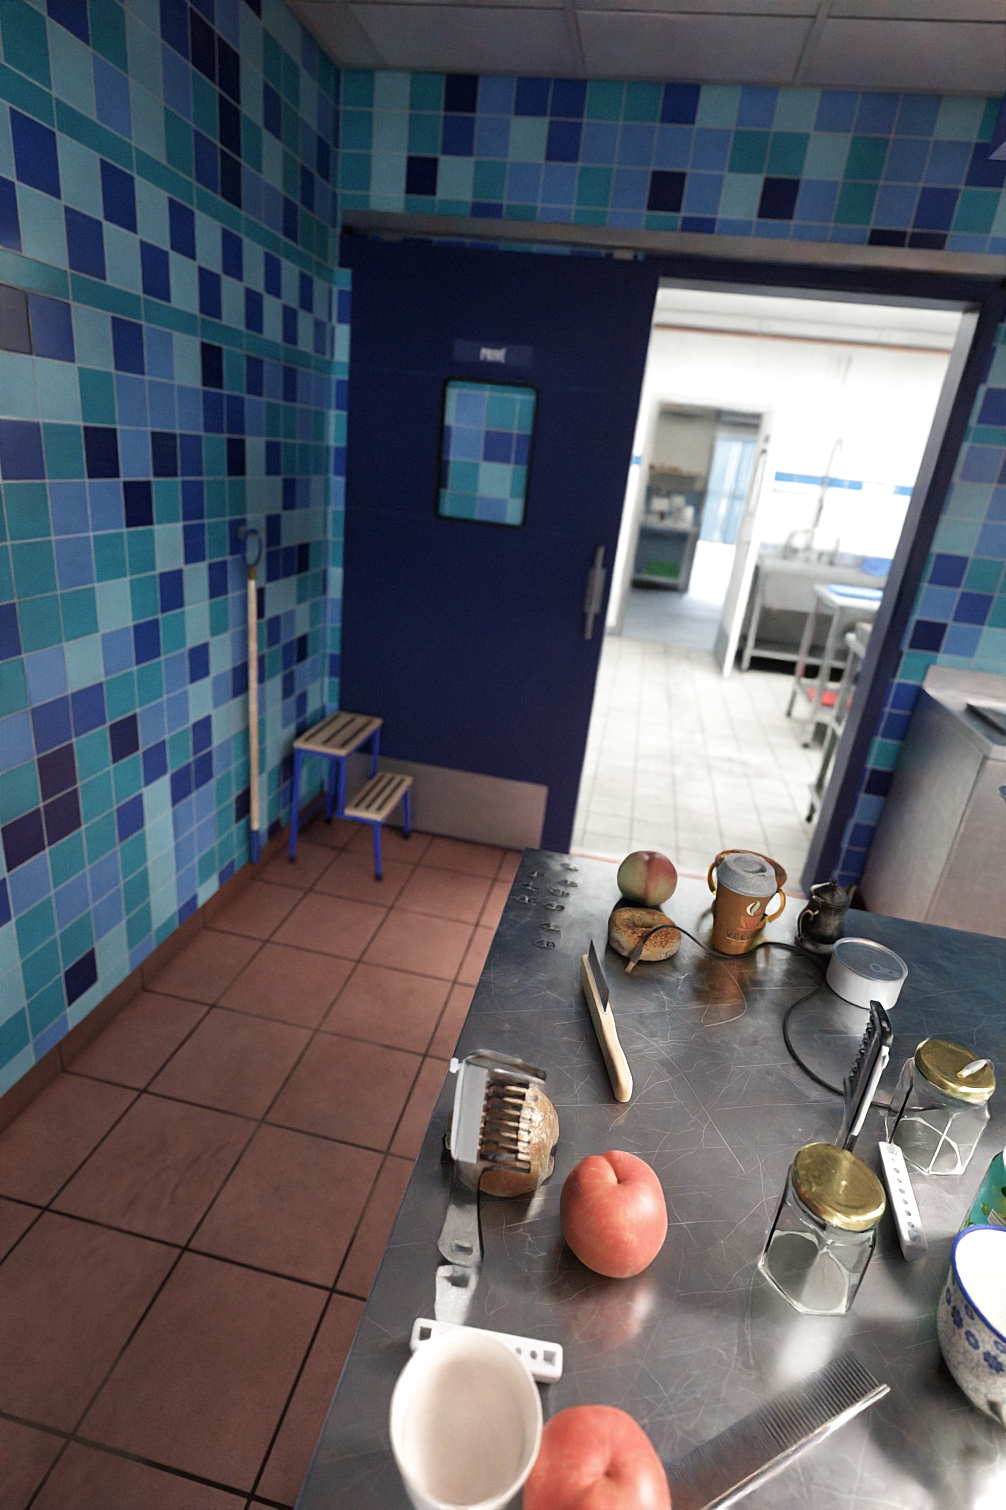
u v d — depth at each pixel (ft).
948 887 7.042
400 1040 6.496
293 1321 4.362
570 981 2.950
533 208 7.484
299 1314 4.400
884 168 6.861
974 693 8.172
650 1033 2.727
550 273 7.506
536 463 8.129
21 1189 4.915
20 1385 3.940
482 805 9.628
